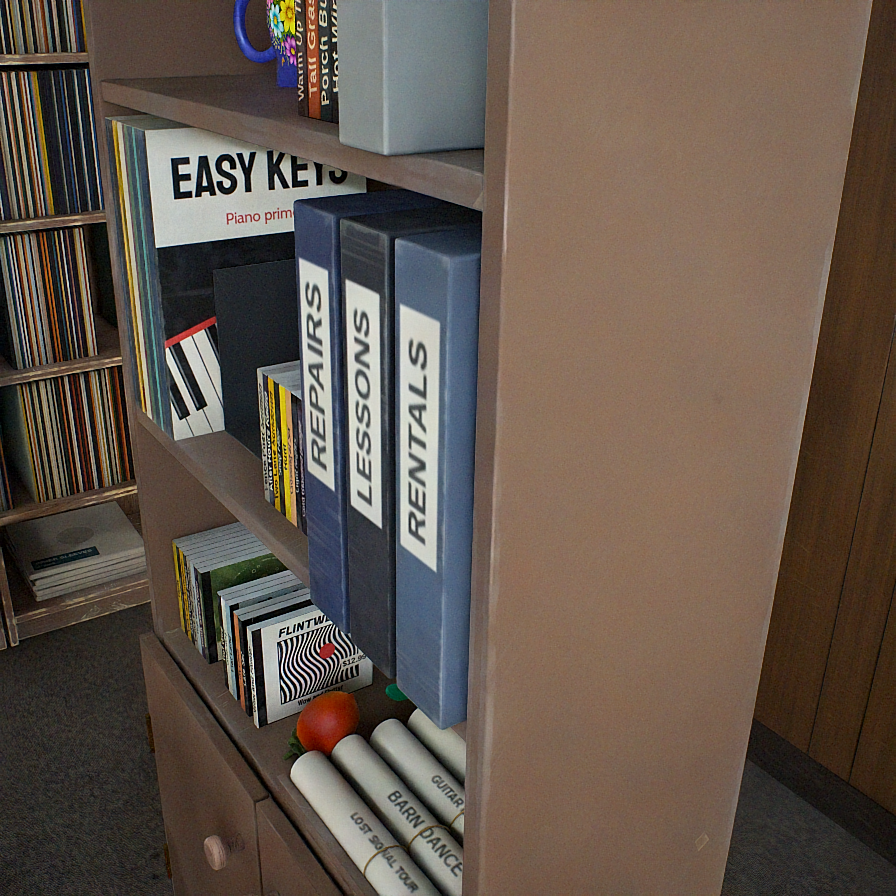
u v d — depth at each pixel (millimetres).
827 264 660
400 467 609
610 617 660
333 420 671
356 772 989
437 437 566
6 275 2321
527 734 654
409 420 588
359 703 1136
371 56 547
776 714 2180
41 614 2617
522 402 550
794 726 2144
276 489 899
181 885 1377
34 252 2339
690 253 584
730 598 732
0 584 2522
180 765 1225
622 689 696
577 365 564
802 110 595
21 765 2202
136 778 2176
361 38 551
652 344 592
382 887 870
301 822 972
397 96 548
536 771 673
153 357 1037
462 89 569
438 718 639
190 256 982
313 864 931
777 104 582
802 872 1970
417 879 862
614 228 544
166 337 997
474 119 580
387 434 615
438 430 563
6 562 2821
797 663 2100
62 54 2187
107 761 2221
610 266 552
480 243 548
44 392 2458
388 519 638
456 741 1023
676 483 650
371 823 920
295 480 859
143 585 2757
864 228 1758
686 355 613
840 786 2069
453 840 909
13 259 2318
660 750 750
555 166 507
